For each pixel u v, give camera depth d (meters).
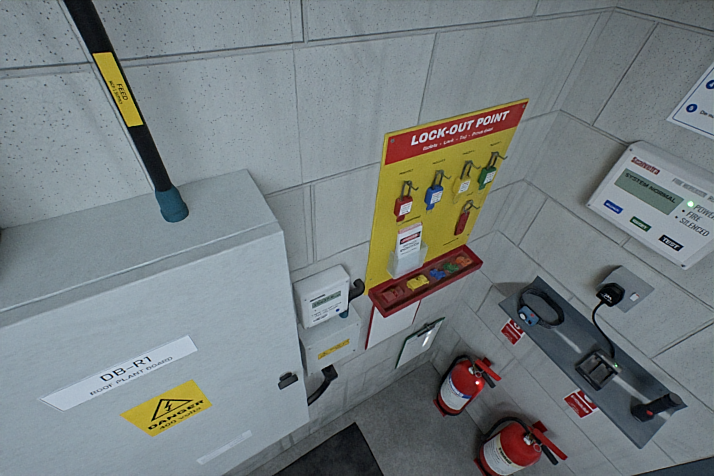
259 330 0.543
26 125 0.342
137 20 0.332
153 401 0.516
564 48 0.719
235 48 0.392
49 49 0.315
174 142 0.425
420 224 0.862
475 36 0.569
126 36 0.336
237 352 0.552
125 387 0.460
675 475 0.956
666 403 0.791
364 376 1.532
